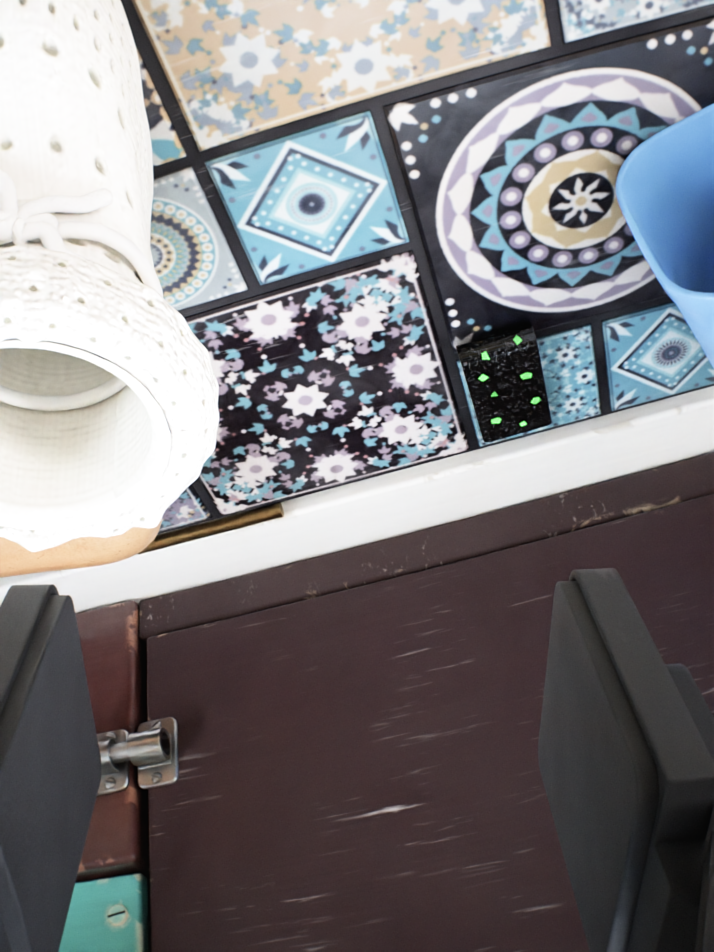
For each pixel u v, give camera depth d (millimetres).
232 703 372
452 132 265
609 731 97
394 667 362
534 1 237
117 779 363
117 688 390
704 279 307
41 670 107
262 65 245
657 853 88
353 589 387
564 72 253
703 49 251
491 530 389
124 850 347
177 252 287
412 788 332
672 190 282
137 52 239
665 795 86
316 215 282
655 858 88
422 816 325
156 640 399
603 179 281
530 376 331
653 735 91
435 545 392
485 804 321
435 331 322
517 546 378
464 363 321
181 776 359
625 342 333
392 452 364
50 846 106
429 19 239
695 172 279
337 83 251
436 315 318
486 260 301
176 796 354
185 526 387
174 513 379
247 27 236
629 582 355
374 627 374
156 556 398
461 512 396
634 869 92
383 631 372
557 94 258
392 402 344
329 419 348
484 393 335
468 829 318
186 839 343
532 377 331
